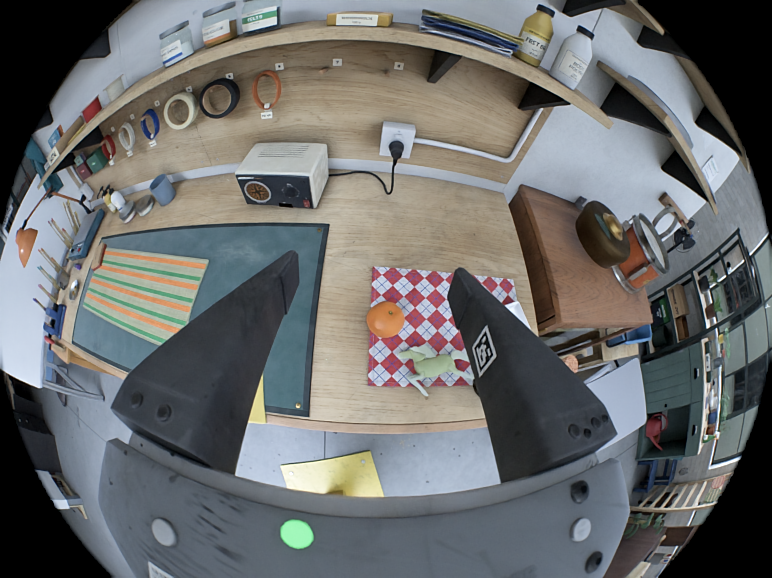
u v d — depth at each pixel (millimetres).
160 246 502
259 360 74
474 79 368
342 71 369
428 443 1185
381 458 1132
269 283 85
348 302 515
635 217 499
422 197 649
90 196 428
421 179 677
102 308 400
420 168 659
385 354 481
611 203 634
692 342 996
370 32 197
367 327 501
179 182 598
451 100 430
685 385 813
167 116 325
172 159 495
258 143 510
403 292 533
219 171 613
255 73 335
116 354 374
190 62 167
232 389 54
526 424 53
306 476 1035
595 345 929
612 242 422
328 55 327
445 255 586
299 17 234
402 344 492
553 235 592
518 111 421
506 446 59
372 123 504
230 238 534
